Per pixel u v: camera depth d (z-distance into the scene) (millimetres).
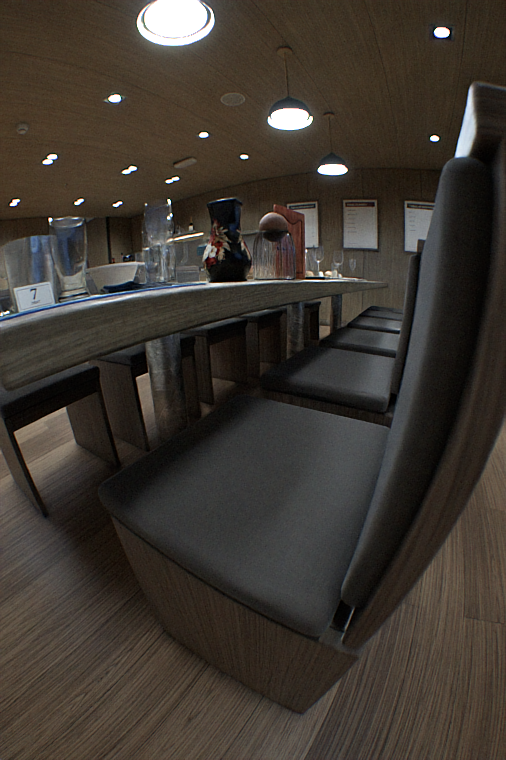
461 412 122
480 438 113
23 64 690
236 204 449
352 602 221
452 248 106
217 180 4060
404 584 165
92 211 4675
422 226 3137
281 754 311
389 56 954
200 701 427
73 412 1323
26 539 810
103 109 1575
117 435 1496
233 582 279
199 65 1246
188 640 509
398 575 166
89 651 503
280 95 1690
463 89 996
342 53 1044
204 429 580
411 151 2374
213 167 3463
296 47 1050
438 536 141
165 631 590
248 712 405
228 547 317
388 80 1230
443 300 119
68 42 687
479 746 192
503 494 889
